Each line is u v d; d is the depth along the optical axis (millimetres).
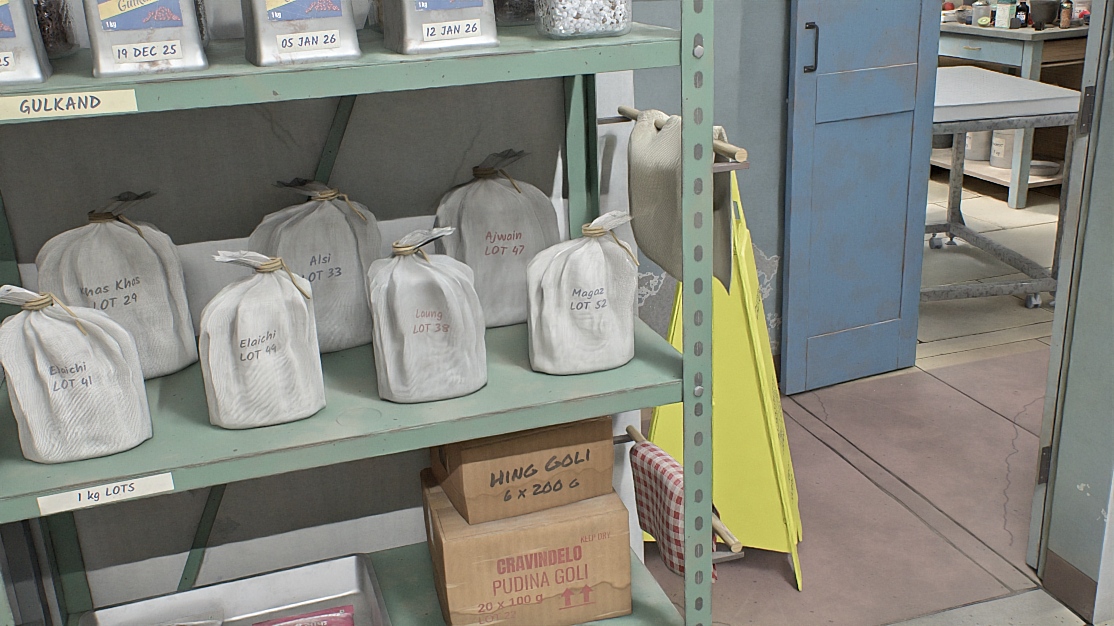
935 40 3248
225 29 1441
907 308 3520
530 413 1258
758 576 2521
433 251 1621
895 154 3323
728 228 1371
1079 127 2159
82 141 1432
